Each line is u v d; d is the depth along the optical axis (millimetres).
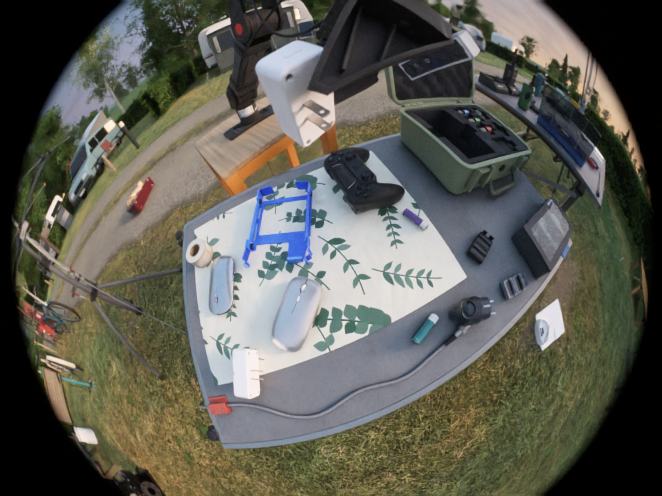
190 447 551
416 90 354
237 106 428
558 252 212
